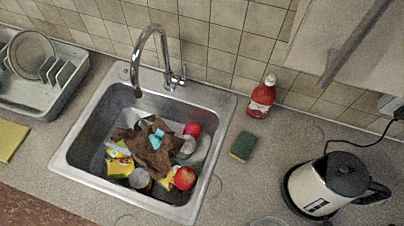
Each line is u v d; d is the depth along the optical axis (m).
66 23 1.003
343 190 0.592
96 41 1.036
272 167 0.846
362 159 0.856
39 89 0.990
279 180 0.826
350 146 0.878
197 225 0.765
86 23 0.957
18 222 1.625
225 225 0.764
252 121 0.928
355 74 0.316
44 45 0.982
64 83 0.990
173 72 0.938
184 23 0.782
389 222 0.762
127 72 1.013
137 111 1.149
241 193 0.808
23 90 0.989
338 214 0.774
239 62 0.842
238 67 0.864
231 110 0.946
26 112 0.875
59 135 0.910
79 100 0.979
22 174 0.844
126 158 0.954
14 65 0.886
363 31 0.221
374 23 0.212
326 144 0.876
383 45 0.271
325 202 0.647
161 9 0.767
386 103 0.710
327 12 0.262
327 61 0.291
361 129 0.904
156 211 0.781
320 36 0.289
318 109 0.899
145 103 1.086
